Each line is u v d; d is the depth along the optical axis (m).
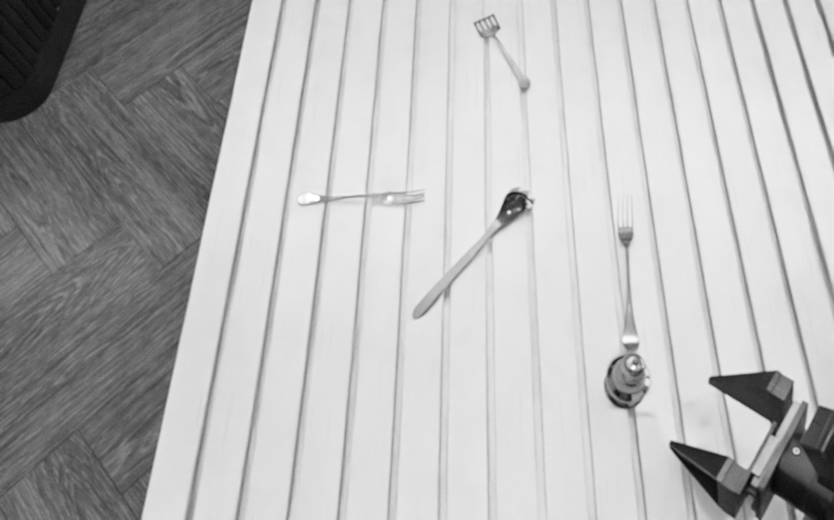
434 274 1.010
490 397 0.935
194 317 0.972
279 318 0.973
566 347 0.959
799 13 1.275
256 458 0.882
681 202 1.075
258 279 1.002
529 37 1.237
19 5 1.912
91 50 2.121
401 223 1.050
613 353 0.956
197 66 2.096
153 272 1.764
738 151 1.123
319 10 1.262
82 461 1.540
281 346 0.954
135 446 1.557
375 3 1.272
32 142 1.953
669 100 1.186
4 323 1.693
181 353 0.947
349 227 1.045
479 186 1.084
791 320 0.984
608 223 1.068
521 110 1.159
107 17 2.188
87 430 1.572
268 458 0.882
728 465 0.731
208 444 0.889
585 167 1.104
